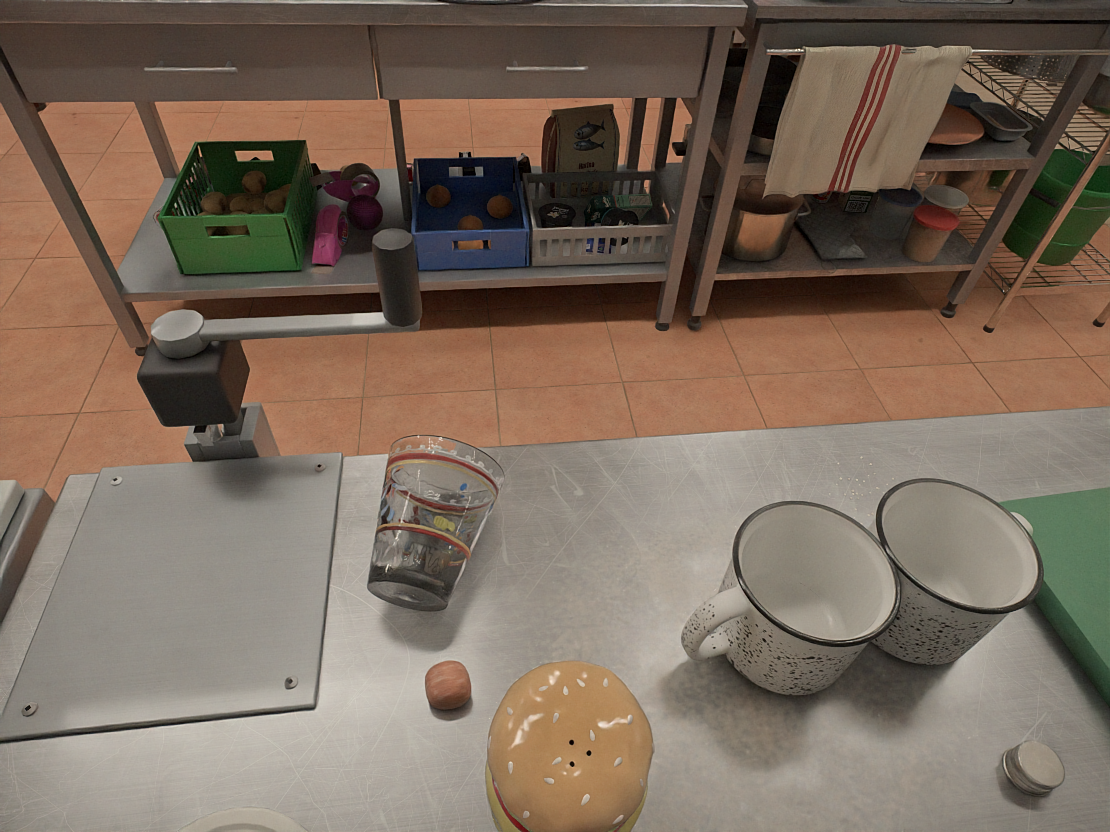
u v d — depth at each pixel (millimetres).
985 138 1843
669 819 369
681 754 392
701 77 1547
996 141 1834
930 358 2023
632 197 1974
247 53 1381
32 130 1435
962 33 1532
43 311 1991
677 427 1792
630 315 2097
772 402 1870
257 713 395
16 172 2500
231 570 453
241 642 421
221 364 452
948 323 2140
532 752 305
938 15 1466
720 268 1938
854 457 549
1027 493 532
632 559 477
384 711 401
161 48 1356
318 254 1833
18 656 413
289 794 369
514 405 1820
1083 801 384
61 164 1521
